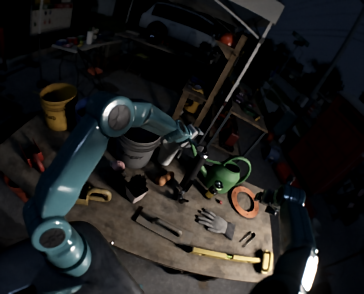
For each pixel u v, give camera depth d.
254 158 3.013
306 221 0.260
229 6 2.927
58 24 2.690
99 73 2.302
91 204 0.722
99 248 0.447
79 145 0.296
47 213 0.267
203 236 0.812
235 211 1.001
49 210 0.269
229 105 2.035
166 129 0.506
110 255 0.448
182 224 0.826
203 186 1.060
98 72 2.278
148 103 0.409
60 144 0.871
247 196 1.133
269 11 1.090
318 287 1.113
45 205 0.262
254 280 0.688
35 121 0.894
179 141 0.642
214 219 0.882
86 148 0.307
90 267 0.390
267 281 0.187
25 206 0.282
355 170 5.272
